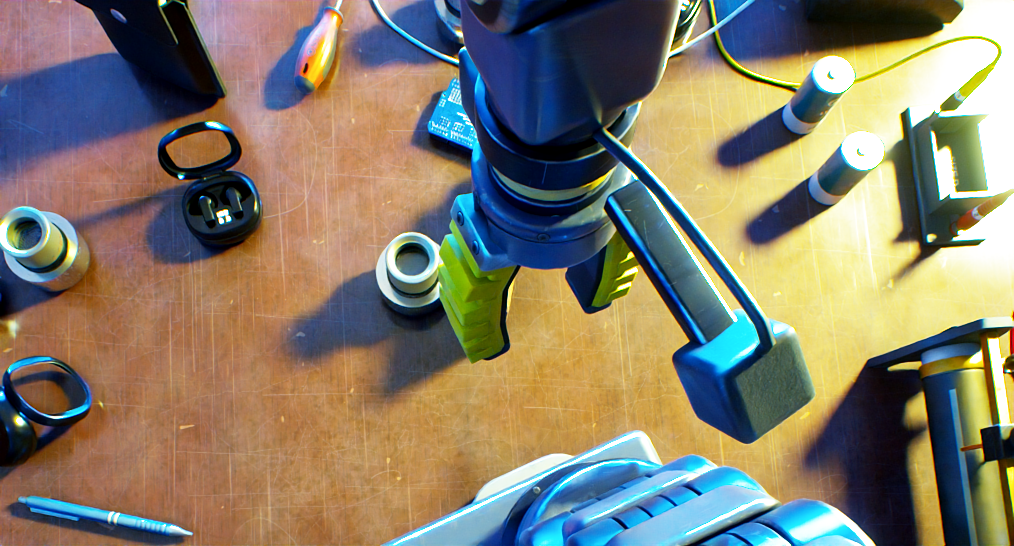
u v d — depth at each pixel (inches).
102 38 27.40
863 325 25.97
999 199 23.86
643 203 8.25
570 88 7.29
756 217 26.45
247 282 26.29
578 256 10.05
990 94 26.93
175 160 26.83
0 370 25.98
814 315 26.02
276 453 25.58
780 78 27.05
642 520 11.51
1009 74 27.01
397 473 25.48
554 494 15.17
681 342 25.94
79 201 26.67
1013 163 26.62
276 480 25.47
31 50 27.36
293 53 27.28
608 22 6.73
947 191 26.27
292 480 25.47
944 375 23.39
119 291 26.28
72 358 26.01
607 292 12.85
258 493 25.43
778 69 27.09
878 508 25.24
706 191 26.57
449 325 26.06
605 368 25.85
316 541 25.23
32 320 26.18
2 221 24.19
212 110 27.04
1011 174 26.57
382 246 26.41
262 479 25.48
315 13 27.46
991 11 27.30
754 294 26.12
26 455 24.59
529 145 8.50
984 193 25.01
